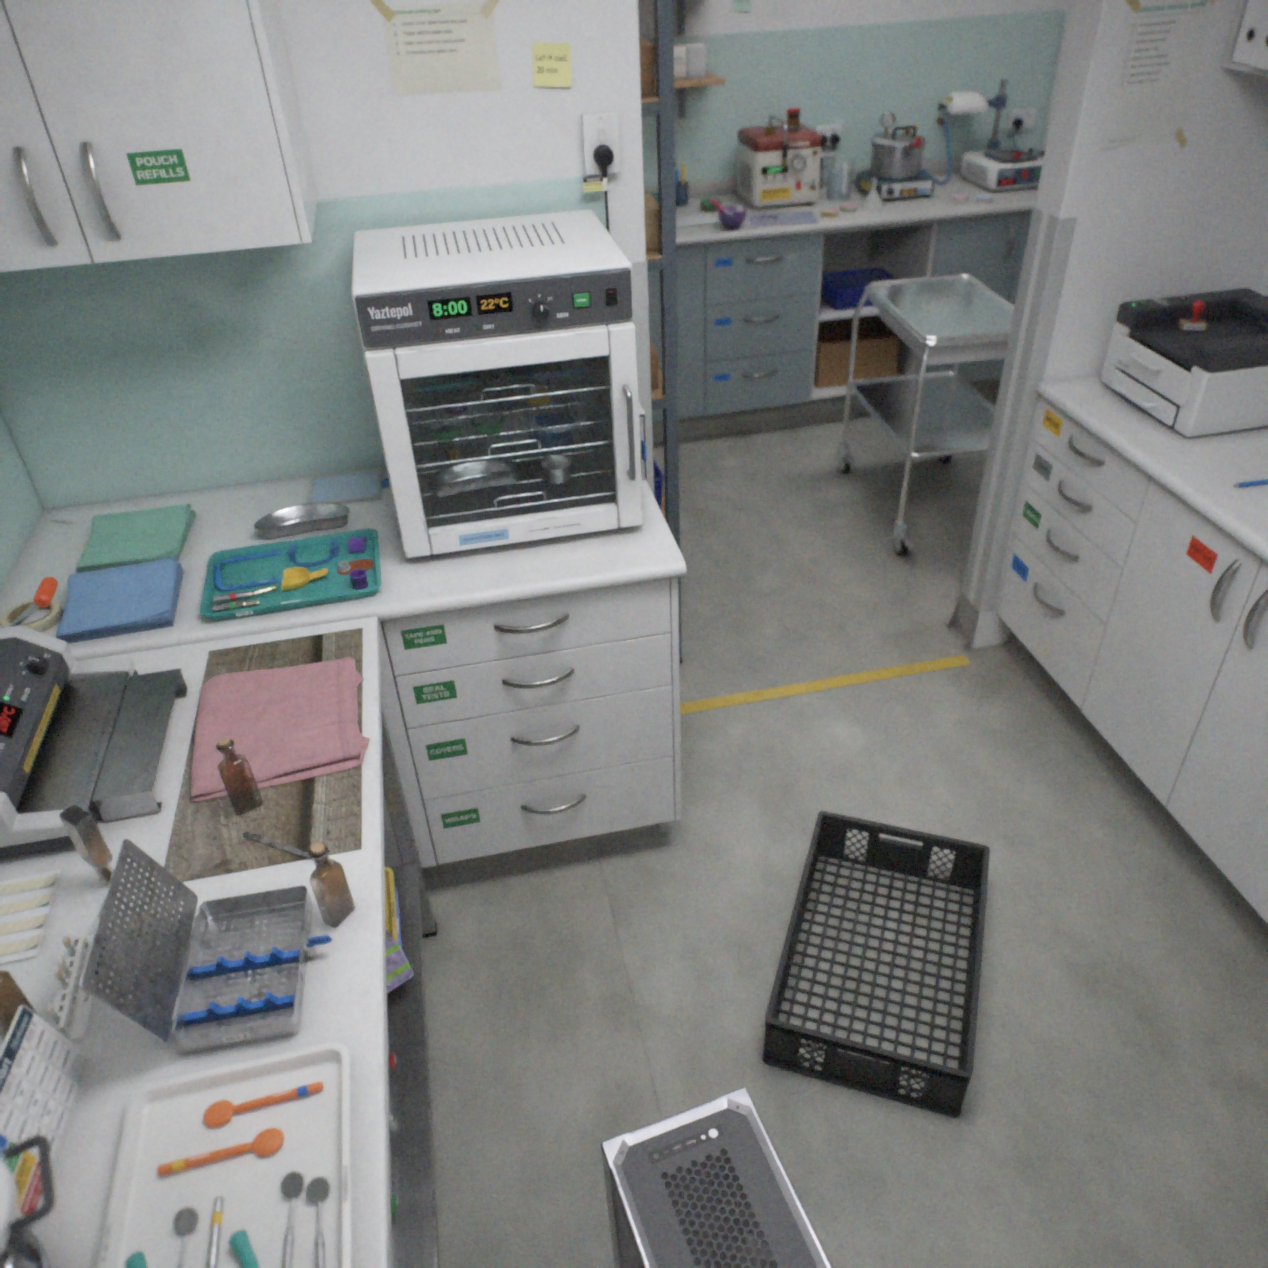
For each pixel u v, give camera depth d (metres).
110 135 1.645
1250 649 2.109
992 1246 1.811
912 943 2.329
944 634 3.267
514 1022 2.203
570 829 2.425
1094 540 2.576
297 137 1.847
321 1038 1.212
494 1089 2.082
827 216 4.049
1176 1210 1.848
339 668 1.774
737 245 3.959
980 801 2.676
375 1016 1.233
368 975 1.280
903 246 4.388
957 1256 1.800
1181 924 2.345
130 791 1.493
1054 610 2.771
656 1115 2.026
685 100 4.163
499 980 2.290
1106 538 2.526
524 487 2.200
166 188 1.705
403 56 1.949
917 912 2.398
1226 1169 1.903
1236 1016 2.153
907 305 3.522
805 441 4.420
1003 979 2.245
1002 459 2.849
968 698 3.011
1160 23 2.215
